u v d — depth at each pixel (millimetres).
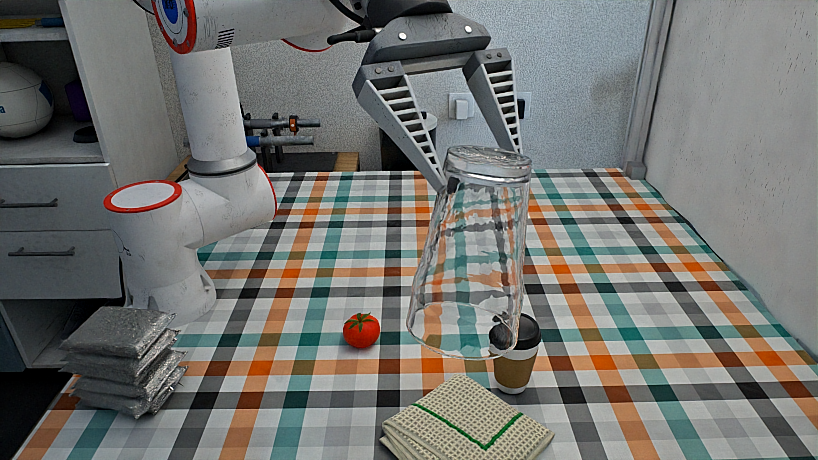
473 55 422
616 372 804
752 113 966
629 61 1772
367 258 1091
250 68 1769
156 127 1749
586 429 714
